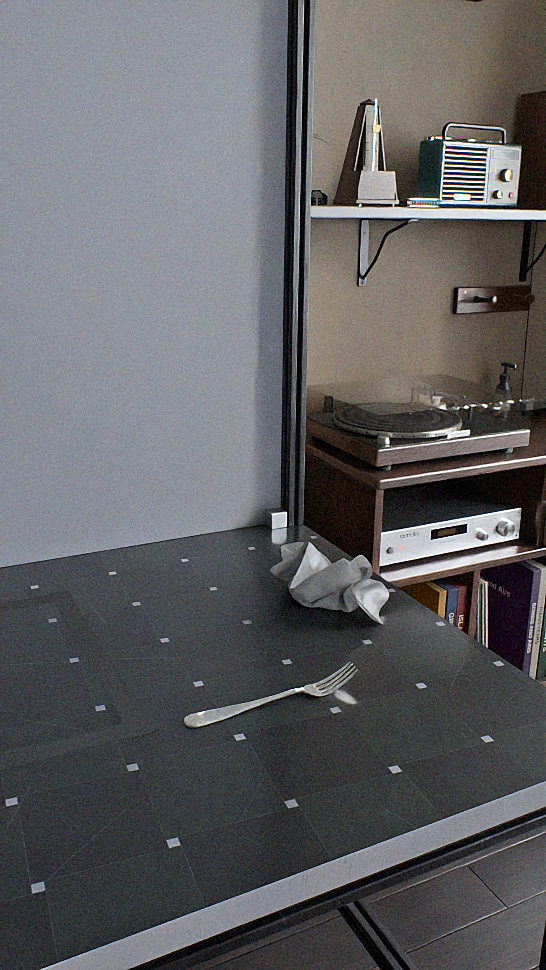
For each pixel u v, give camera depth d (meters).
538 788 0.789
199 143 1.199
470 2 2.052
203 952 0.668
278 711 0.895
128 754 0.821
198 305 1.266
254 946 1.555
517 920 1.620
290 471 1.388
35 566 1.248
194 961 0.666
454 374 2.352
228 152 1.222
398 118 2.053
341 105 1.977
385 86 2.014
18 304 1.149
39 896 0.650
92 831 0.719
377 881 0.740
